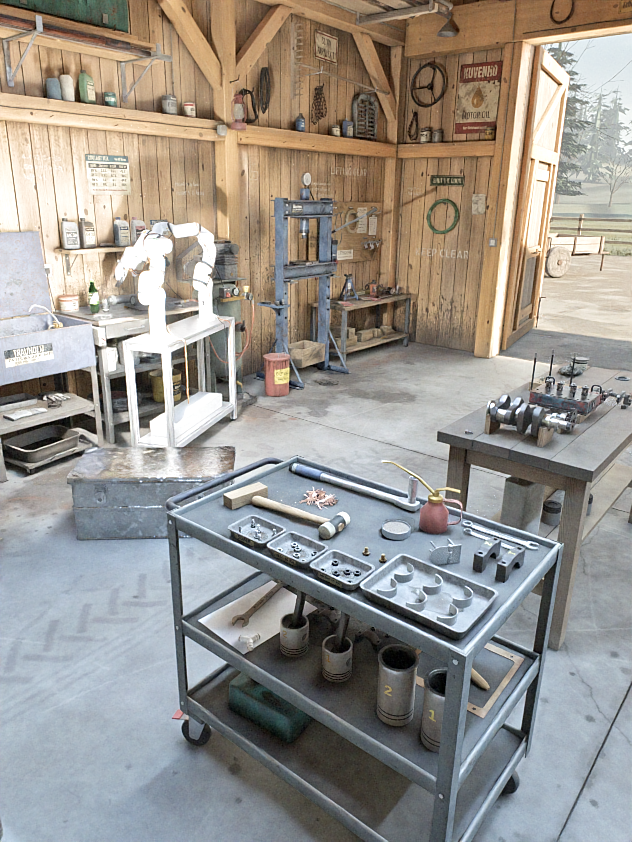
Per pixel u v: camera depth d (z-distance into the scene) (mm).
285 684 1630
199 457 3385
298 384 5858
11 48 3955
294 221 6303
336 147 6346
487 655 1769
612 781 1935
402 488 3866
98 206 4641
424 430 4838
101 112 4358
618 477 3353
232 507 1815
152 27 4665
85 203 4556
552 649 2499
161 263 3815
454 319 7387
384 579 1489
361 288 7452
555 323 9111
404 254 7590
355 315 7477
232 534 1667
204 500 1848
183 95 4996
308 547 1618
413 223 7413
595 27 5611
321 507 1841
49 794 1865
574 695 2269
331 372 6400
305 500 1867
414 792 1675
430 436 4718
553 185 8186
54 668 2360
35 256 4278
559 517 2845
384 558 1566
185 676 1971
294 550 1600
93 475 3150
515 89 6176
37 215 4308
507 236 6720
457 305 7320
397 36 6616
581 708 2211
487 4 6128
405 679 1483
